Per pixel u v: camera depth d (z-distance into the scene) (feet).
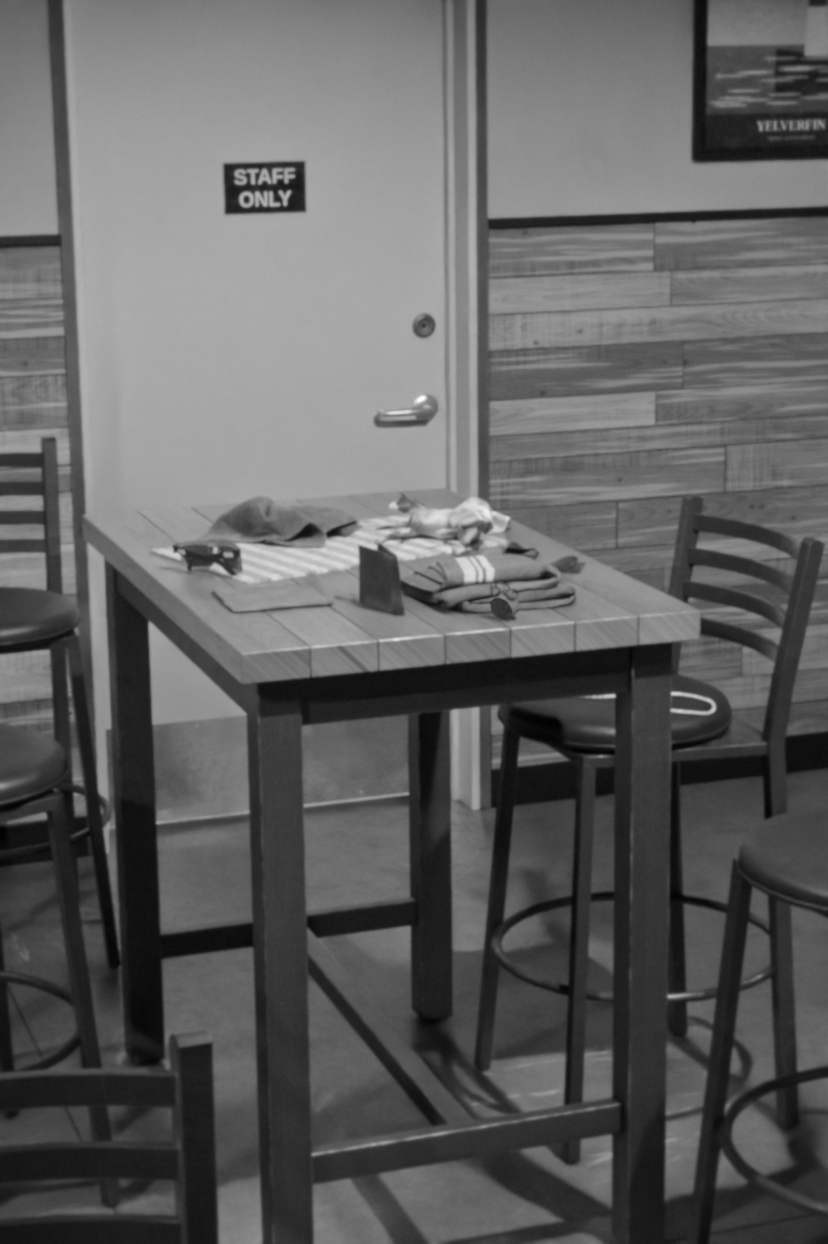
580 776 13.002
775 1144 13.541
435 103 18.600
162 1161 6.536
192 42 17.884
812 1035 15.026
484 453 18.921
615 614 11.463
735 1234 12.521
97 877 16.117
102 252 18.002
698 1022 15.247
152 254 18.129
